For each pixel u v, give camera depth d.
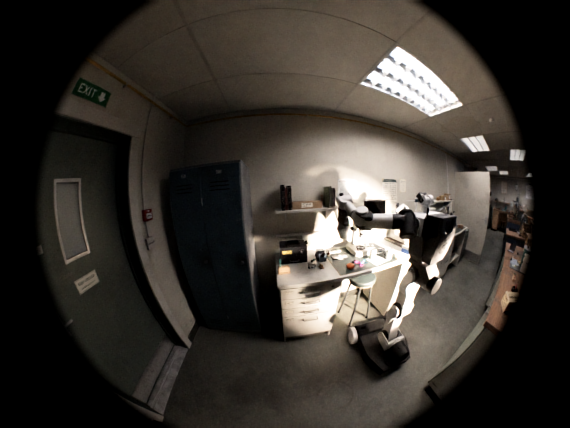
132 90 0.401
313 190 1.552
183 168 0.991
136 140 0.625
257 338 1.162
